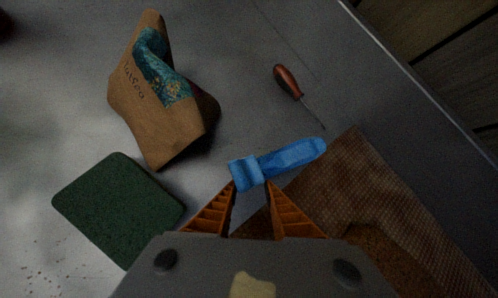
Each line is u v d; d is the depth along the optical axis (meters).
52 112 0.172
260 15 0.330
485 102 0.190
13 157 0.151
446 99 0.213
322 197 0.224
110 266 0.144
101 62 0.205
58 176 0.155
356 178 0.252
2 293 0.123
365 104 0.265
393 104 0.236
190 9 0.281
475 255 0.249
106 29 0.223
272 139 0.236
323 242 0.064
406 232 0.243
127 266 0.123
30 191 0.146
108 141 0.177
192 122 0.132
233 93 0.245
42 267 0.133
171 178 0.182
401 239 0.236
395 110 0.237
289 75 0.255
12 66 0.177
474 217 0.227
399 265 0.196
